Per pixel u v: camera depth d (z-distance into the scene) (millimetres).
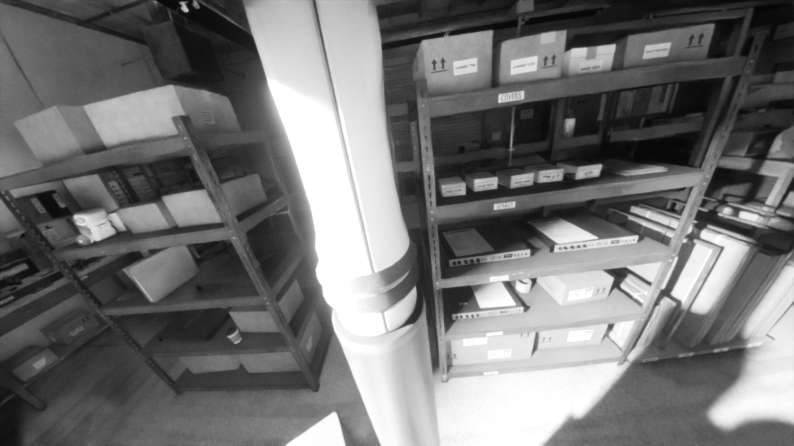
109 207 2225
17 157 1833
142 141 844
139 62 3002
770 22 3219
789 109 1841
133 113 802
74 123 849
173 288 1219
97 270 1915
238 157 4868
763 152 1921
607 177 873
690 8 2793
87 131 889
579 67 724
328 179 63
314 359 1532
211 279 1198
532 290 1348
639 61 735
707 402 1020
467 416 1169
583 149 4820
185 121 742
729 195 2651
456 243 1200
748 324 1167
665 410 1031
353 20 52
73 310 2015
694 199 818
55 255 998
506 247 1092
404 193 3431
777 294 1045
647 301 1046
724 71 640
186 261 1306
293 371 1468
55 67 2130
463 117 4549
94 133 912
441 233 1337
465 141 4761
